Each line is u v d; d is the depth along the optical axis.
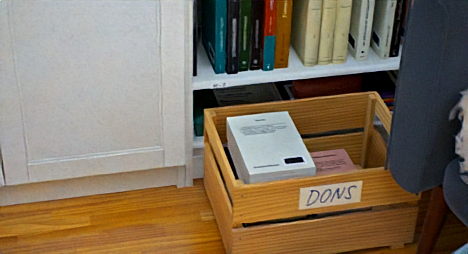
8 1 1.757
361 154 2.166
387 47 2.078
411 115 1.693
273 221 1.897
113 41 1.861
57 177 2.007
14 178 1.983
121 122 1.974
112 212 2.047
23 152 1.951
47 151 1.972
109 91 1.925
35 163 1.976
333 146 2.137
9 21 1.780
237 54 1.995
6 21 1.776
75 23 1.819
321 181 1.814
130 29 1.855
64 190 2.071
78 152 1.992
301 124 2.079
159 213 2.048
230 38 1.969
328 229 1.891
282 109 2.043
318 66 2.060
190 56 1.938
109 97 1.933
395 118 1.742
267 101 2.223
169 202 2.081
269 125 1.961
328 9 1.986
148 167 2.049
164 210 2.057
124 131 1.989
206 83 1.994
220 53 1.992
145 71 1.918
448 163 1.740
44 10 1.789
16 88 1.862
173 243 1.966
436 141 1.685
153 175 2.105
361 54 2.077
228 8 1.931
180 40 1.888
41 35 1.817
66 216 2.031
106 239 1.971
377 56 2.105
